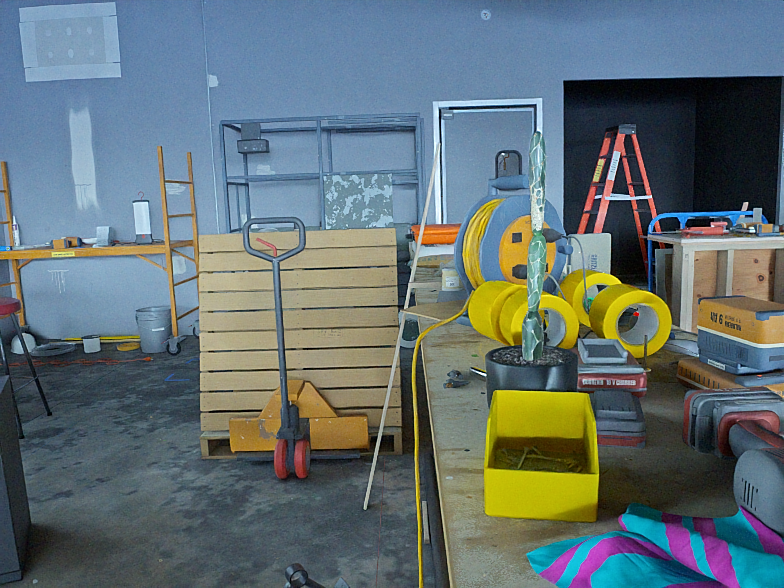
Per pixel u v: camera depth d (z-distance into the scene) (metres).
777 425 0.701
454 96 5.733
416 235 3.140
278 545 2.314
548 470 0.686
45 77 5.743
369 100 5.748
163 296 6.064
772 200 6.150
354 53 5.683
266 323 3.163
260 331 3.161
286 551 2.272
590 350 1.028
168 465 3.060
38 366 5.067
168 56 5.704
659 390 0.988
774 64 5.818
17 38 5.689
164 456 3.172
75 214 5.946
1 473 2.050
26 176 5.893
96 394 4.263
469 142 5.845
